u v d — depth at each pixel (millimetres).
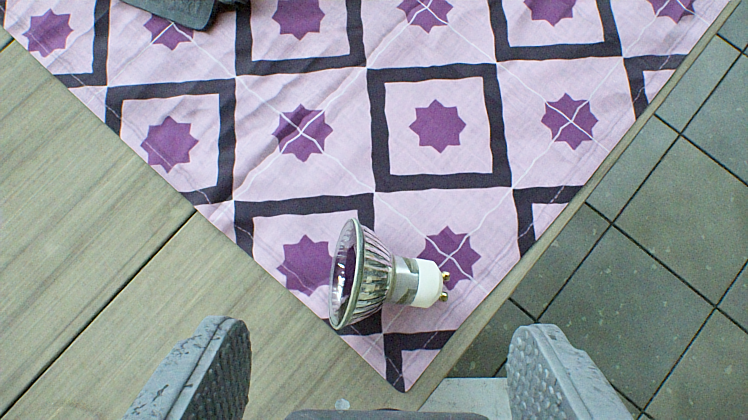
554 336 120
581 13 231
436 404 879
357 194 213
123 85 223
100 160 217
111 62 226
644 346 913
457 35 229
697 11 232
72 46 227
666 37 229
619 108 222
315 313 202
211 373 106
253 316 203
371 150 217
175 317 203
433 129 219
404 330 201
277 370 199
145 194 214
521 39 229
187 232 211
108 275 207
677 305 928
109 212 213
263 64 225
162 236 210
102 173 216
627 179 979
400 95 223
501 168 216
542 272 941
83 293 205
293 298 205
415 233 210
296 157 215
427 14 230
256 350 201
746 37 1045
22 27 230
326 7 232
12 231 211
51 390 197
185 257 209
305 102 219
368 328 202
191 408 96
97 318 203
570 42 228
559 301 930
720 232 957
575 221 961
